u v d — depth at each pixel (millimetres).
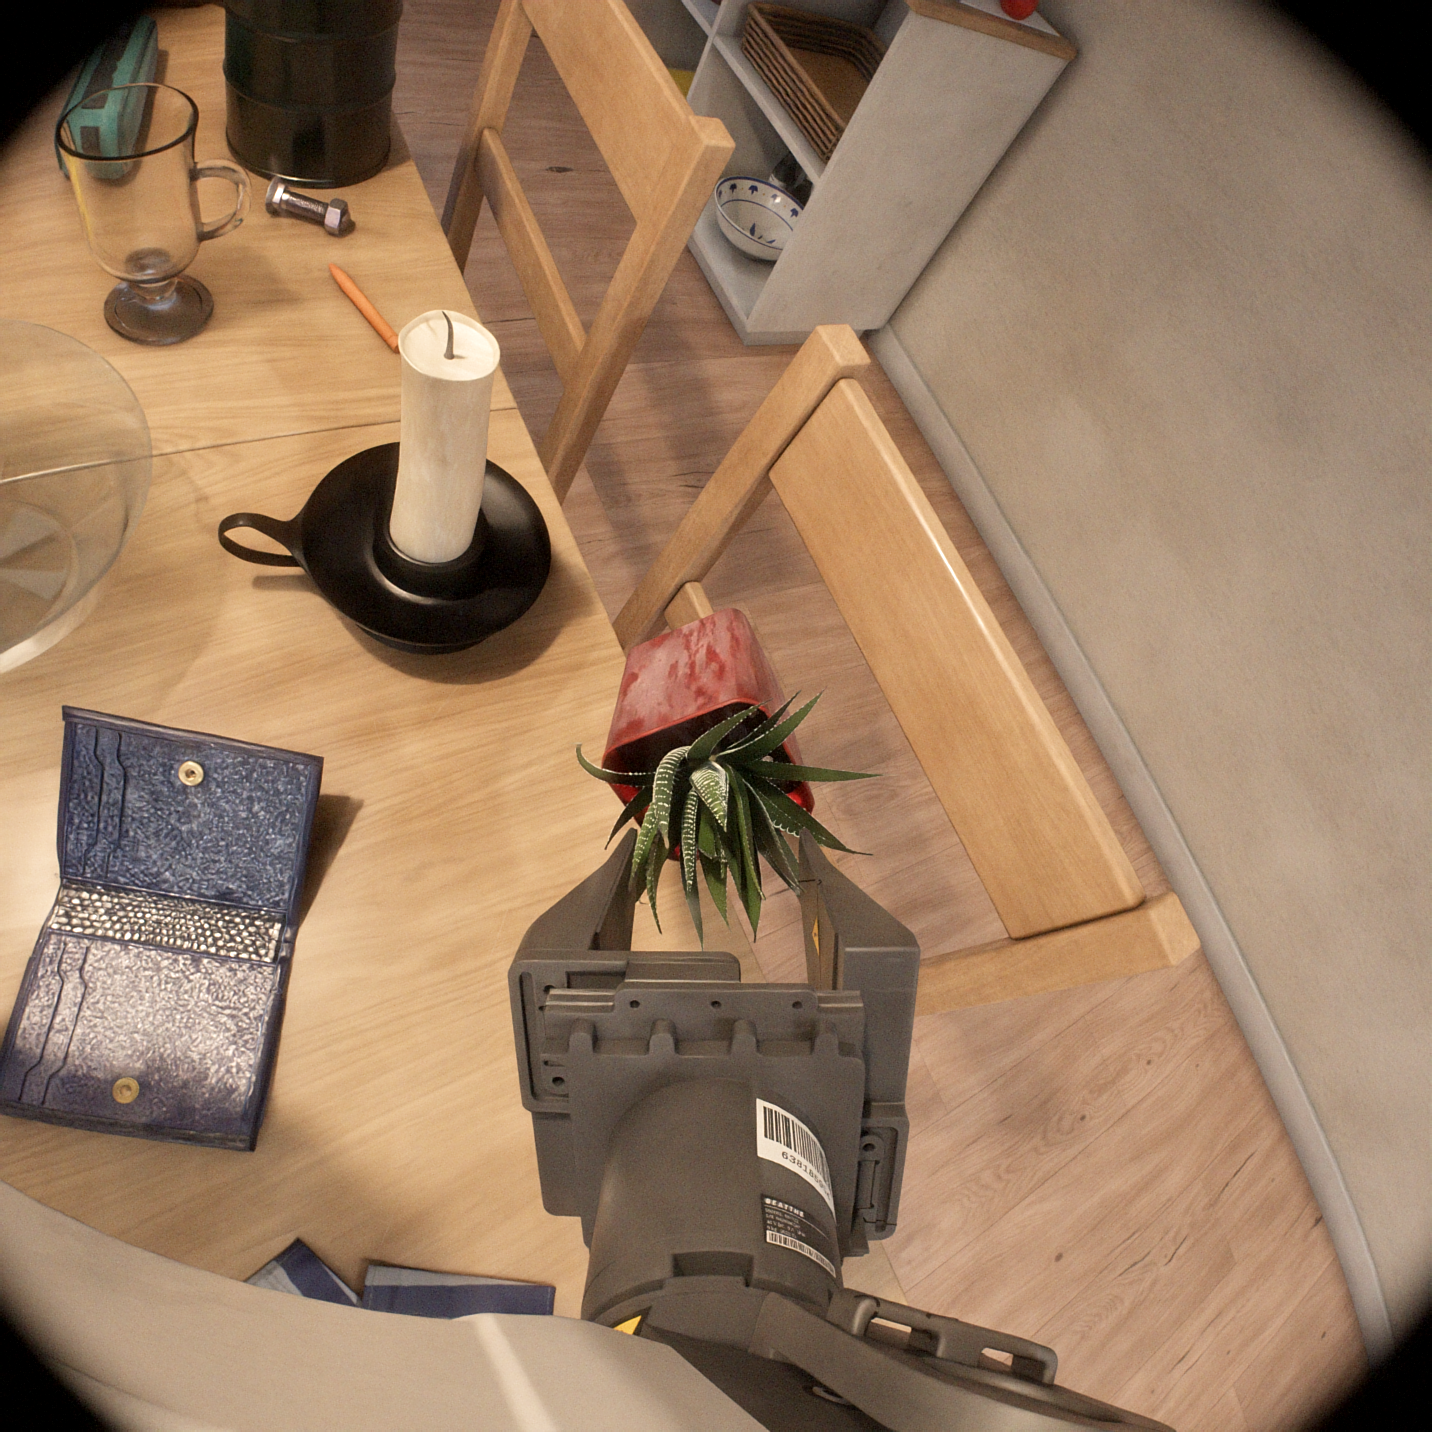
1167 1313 1265
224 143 544
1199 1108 1451
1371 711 1222
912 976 212
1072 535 1633
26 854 345
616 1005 195
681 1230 153
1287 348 1177
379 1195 349
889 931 217
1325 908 1366
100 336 452
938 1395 73
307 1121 350
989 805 451
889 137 1339
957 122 1357
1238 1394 1249
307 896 387
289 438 475
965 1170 1240
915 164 1423
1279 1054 1496
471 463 365
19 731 362
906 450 1842
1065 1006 1425
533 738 460
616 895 243
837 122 1344
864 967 211
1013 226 1528
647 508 1506
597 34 574
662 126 534
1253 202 1142
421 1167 360
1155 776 1616
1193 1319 1278
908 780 1487
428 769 432
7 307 435
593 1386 64
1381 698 1203
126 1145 319
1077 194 1393
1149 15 1152
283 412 480
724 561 1525
